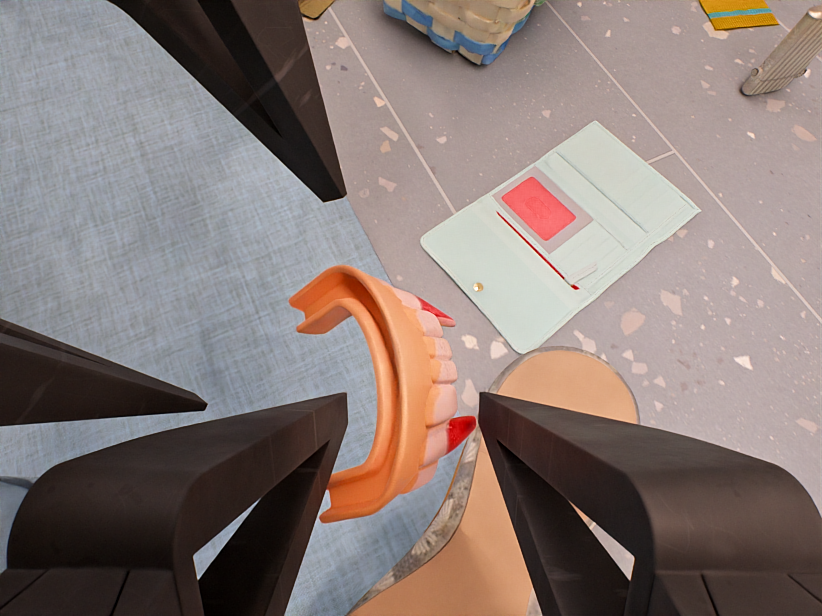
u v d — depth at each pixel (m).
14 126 0.326
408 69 0.358
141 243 0.295
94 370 0.070
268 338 0.274
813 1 0.405
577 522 0.089
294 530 0.089
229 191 0.312
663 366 0.274
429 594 0.187
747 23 0.388
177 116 0.334
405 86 0.351
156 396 0.080
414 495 0.244
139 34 0.364
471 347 0.275
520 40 0.374
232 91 0.095
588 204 0.313
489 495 0.197
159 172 0.316
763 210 0.319
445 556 0.192
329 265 0.293
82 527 0.050
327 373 0.267
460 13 0.318
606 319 0.284
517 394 0.209
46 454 0.245
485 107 0.346
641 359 0.275
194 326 0.275
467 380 0.267
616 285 0.294
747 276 0.299
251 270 0.290
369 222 0.305
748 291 0.295
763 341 0.283
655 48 0.376
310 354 0.271
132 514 0.050
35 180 0.310
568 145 0.331
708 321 0.286
